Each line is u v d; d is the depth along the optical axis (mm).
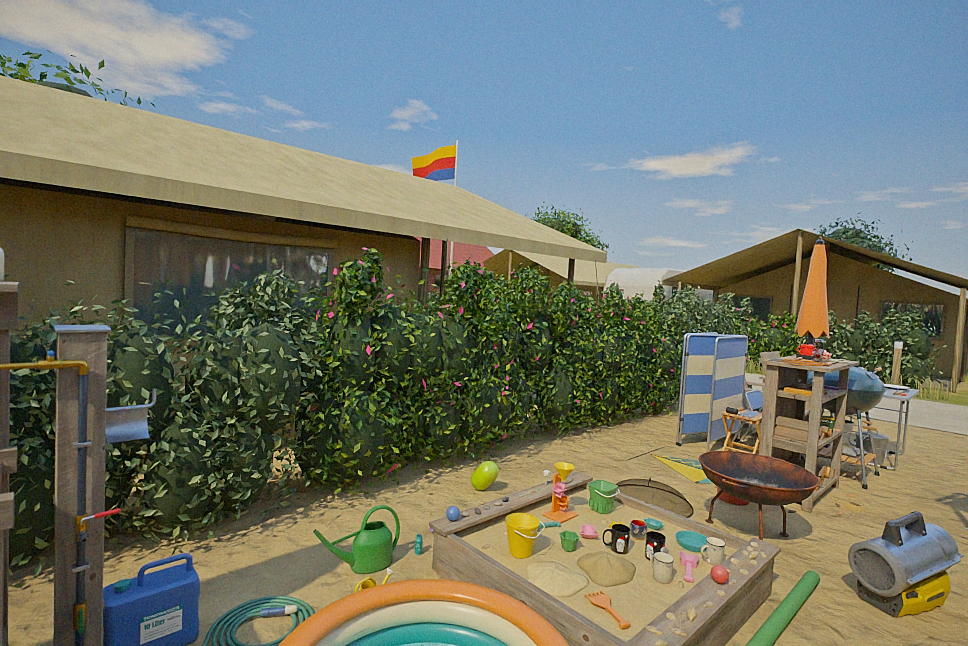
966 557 2928
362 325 3282
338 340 3215
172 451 2363
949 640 2172
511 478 3783
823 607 2360
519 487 3619
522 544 2305
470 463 4061
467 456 4232
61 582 1556
